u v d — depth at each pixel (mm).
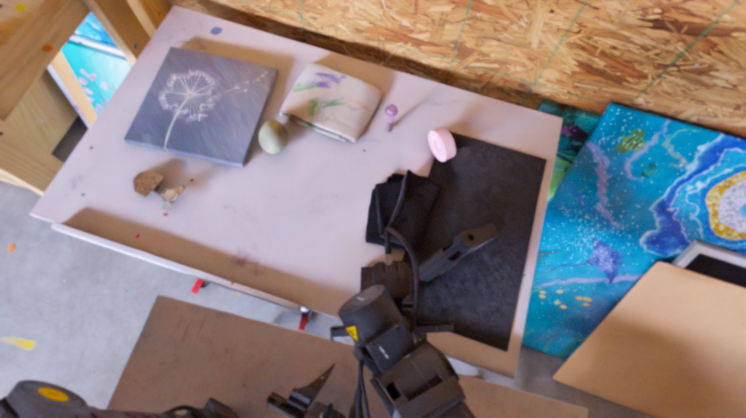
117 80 1375
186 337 705
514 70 931
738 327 1146
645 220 1064
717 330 1169
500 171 879
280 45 982
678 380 1313
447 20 867
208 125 874
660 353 1269
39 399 330
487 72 962
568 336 1406
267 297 749
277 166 865
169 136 861
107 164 852
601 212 1082
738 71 771
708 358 1233
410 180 843
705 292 1111
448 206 845
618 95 904
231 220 818
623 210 1062
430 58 979
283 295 768
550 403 689
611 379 1388
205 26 993
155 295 1520
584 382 1431
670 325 1201
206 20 1000
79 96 1547
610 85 886
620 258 1156
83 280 1530
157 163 857
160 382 678
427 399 364
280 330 715
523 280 796
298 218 825
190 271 761
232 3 1026
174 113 881
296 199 840
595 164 1006
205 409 577
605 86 893
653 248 1109
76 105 1624
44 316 1480
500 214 843
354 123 888
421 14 874
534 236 830
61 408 333
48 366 1422
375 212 832
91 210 815
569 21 783
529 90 971
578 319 1344
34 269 1539
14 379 1404
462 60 953
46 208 813
